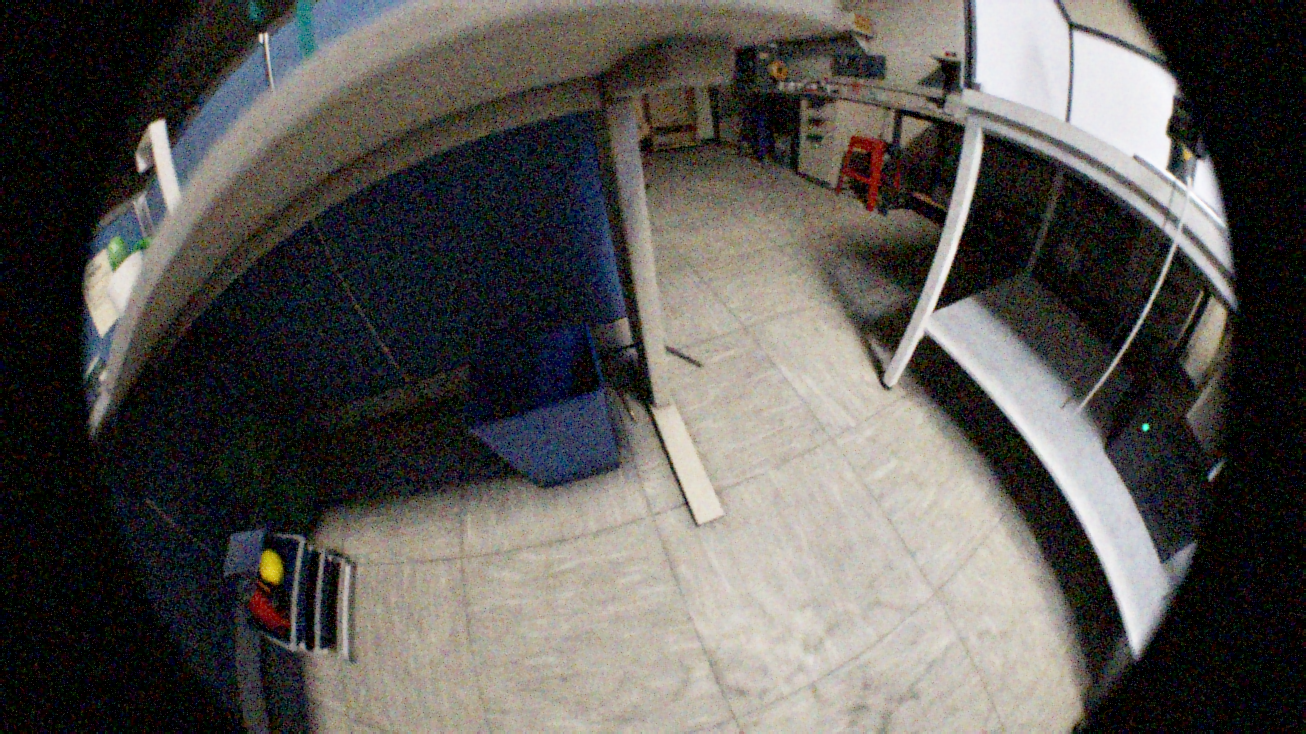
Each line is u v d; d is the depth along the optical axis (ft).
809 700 0.921
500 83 0.609
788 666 1.128
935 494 1.706
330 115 0.223
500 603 1.524
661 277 4.273
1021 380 1.450
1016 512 1.308
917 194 5.321
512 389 2.155
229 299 1.225
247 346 1.538
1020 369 1.520
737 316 3.509
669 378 2.941
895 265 4.085
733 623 1.401
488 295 2.416
